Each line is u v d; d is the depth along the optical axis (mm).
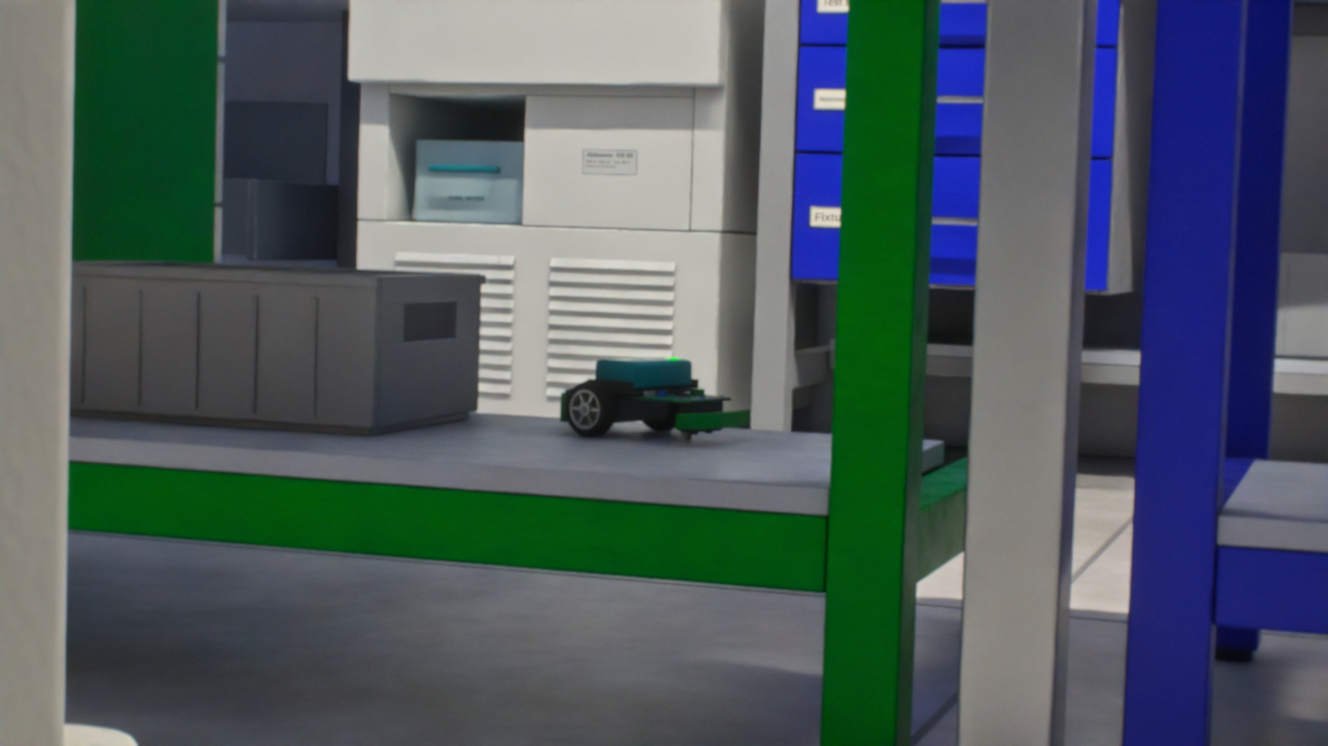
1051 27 1328
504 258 3408
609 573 1456
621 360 1694
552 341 3393
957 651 1932
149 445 1558
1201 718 1338
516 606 2087
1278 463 1670
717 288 3307
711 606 2124
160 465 1556
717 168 3297
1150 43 3432
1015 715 1358
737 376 3423
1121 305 3744
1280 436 3675
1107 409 3761
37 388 175
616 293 3353
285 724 1567
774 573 1420
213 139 2224
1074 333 1351
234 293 1672
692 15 3249
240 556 2339
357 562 2325
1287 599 1322
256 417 1672
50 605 178
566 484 1462
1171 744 1344
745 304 3445
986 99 1343
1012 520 1352
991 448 1353
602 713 1637
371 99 3466
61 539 180
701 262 3312
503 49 3344
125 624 1929
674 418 1756
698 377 3323
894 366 1385
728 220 3333
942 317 3840
